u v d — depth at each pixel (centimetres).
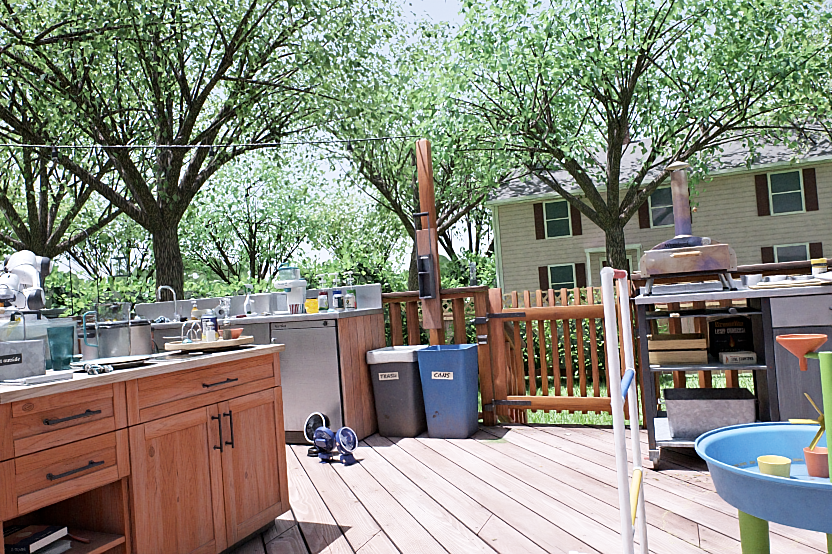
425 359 395.4
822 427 144.3
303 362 402.0
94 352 249.0
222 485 220.1
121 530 183.5
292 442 407.4
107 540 179.7
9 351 174.7
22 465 153.9
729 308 283.8
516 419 484.0
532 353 412.0
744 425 182.4
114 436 179.9
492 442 374.3
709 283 338.9
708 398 324.7
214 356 217.7
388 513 263.8
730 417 291.5
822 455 163.2
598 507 252.6
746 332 311.5
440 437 394.1
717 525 224.8
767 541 163.9
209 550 211.6
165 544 194.9
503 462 329.3
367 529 247.0
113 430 181.5
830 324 266.1
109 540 179.6
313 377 398.8
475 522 246.2
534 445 360.2
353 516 263.2
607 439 361.6
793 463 177.0
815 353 142.3
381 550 225.3
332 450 356.1
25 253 294.7
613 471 299.3
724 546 207.0
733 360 290.3
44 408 160.5
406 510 267.7
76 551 172.7
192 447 209.2
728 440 177.7
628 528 145.5
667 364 304.4
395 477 316.4
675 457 314.6
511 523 242.2
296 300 458.8
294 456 375.6
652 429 296.6
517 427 410.5
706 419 295.6
